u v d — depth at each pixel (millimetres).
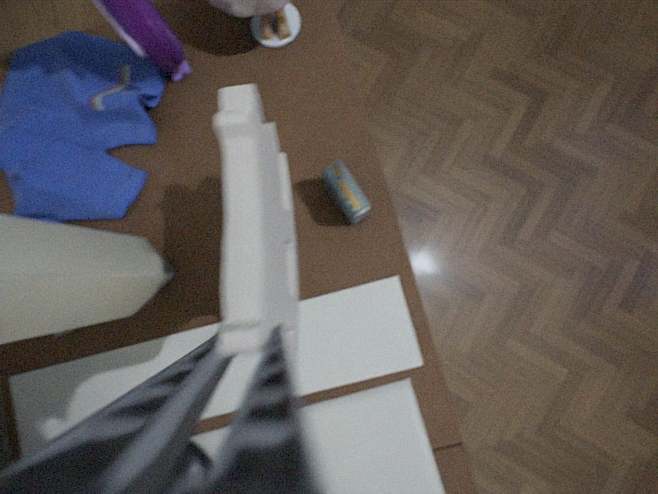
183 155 365
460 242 1106
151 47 303
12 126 364
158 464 77
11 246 190
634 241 1057
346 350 329
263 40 365
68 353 356
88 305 261
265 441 75
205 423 336
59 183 342
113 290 274
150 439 73
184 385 94
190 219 358
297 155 354
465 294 1089
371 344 327
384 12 1206
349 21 1215
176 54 330
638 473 993
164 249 357
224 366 128
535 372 1048
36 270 192
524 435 1033
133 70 366
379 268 335
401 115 1164
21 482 58
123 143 366
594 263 1062
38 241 213
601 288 1053
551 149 1108
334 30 364
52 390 352
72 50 378
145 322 352
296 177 352
